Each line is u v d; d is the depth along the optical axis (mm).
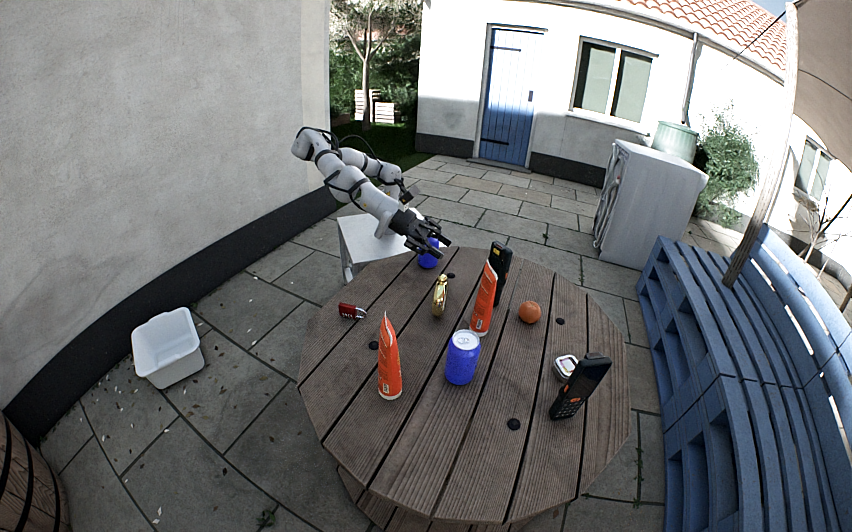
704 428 720
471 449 505
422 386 629
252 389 1110
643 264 2101
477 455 495
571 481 439
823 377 469
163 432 824
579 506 775
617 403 583
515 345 742
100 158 808
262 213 1883
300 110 1930
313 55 1849
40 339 552
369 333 749
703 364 886
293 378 1194
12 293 404
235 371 1170
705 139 2909
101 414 744
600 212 2470
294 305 1591
